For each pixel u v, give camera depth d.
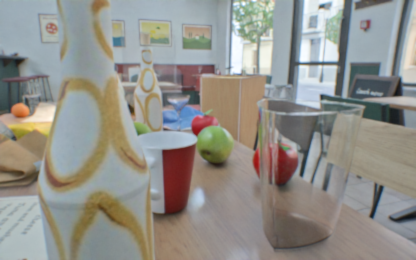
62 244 0.172
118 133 0.178
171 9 6.632
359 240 0.326
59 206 0.165
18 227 0.347
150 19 6.530
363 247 0.313
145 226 0.197
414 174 0.670
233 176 0.512
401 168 0.698
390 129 0.731
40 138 0.569
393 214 1.748
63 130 0.168
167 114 0.959
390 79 2.276
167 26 6.681
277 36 4.590
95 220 0.169
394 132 0.721
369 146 0.780
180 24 6.772
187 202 0.401
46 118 1.050
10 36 5.730
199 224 0.358
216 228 0.350
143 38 0.747
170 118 0.958
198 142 0.557
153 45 6.658
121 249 0.181
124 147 0.180
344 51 3.291
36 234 0.332
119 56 6.487
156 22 6.582
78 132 0.167
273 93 2.640
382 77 2.359
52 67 6.098
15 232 0.336
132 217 0.183
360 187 2.211
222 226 0.354
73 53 0.166
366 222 0.364
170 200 0.373
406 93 2.634
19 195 0.434
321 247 0.314
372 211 1.251
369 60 2.991
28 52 5.891
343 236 0.334
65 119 0.169
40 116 1.084
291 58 4.272
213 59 7.226
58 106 0.174
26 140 0.549
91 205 0.166
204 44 7.061
